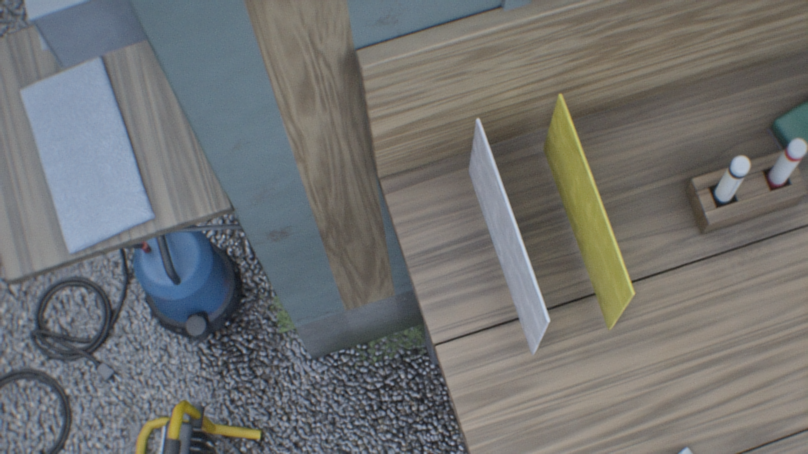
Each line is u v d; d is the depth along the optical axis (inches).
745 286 56.35
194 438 80.28
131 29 48.29
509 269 54.35
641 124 57.80
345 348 89.80
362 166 57.51
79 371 89.46
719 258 56.59
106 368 88.77
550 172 57.34
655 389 55.45
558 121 52.88
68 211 57.98
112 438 88.55
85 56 49.01
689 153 57.54
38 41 59.86
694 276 56.43
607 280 53.04
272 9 41.20
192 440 80.57
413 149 55.05
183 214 58.15
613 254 50.80
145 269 82.20
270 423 88.80
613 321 54.17
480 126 51.18
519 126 56.46
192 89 44.78
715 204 55.87
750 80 58.25
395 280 77.25
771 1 51.37
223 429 88.08
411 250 56.63
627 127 57.77
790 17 53.73
